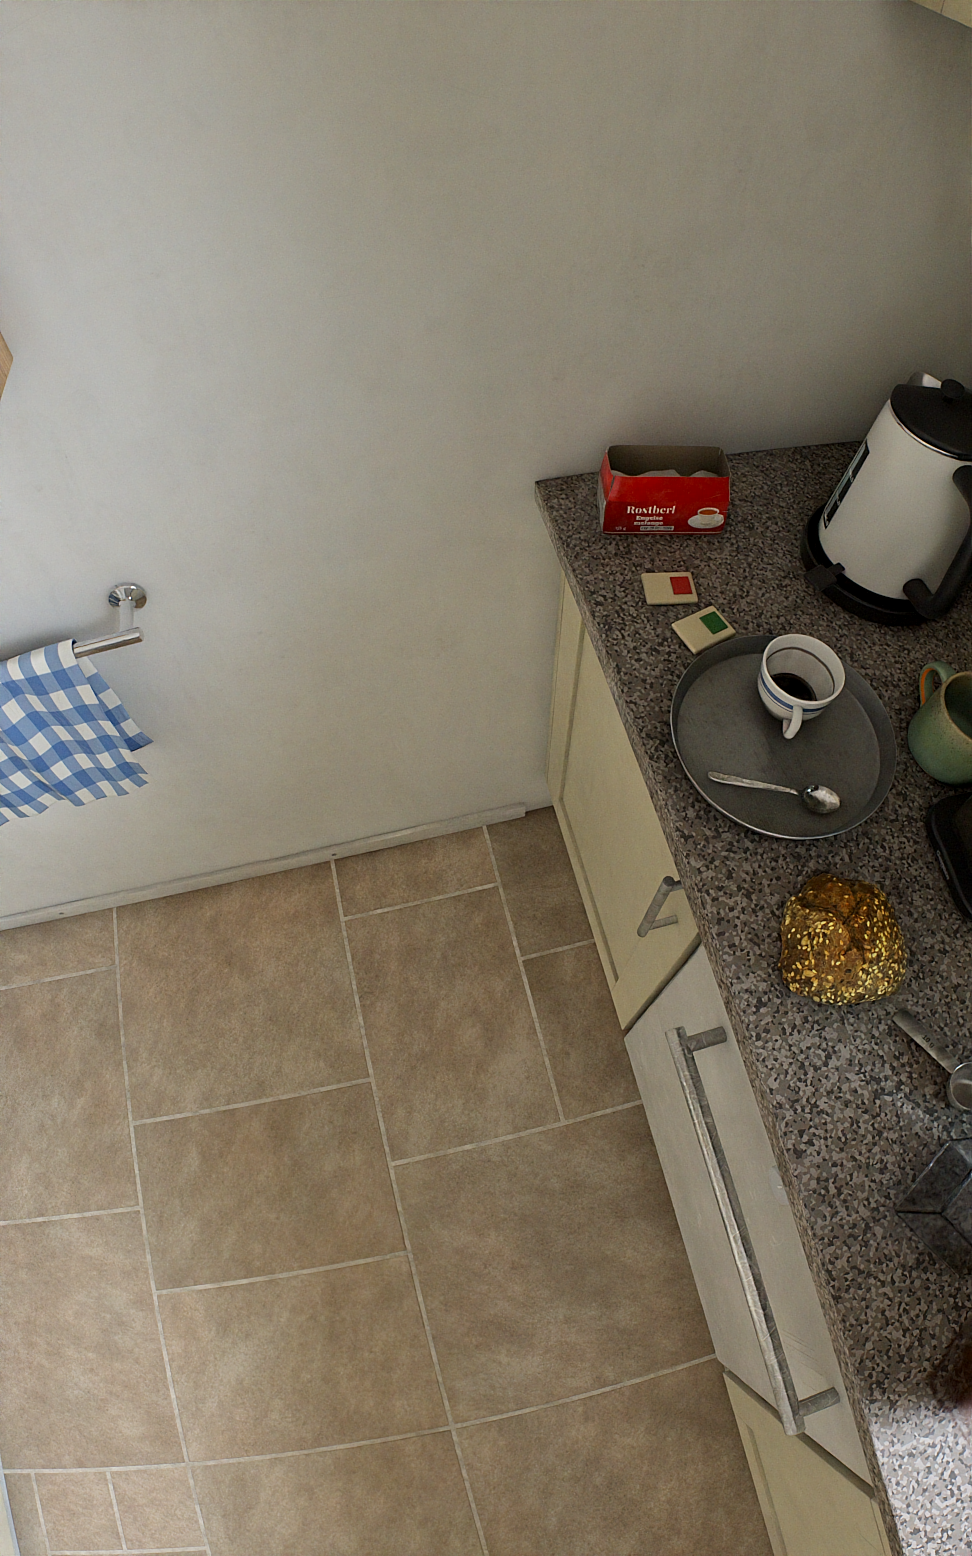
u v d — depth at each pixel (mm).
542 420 824
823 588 768
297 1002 1507
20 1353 1156
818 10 472
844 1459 606
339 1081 1434
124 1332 1193
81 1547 981
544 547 1005
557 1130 1388
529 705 1333
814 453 929
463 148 546
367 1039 1473
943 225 674
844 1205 532
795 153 591
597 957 1546
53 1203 1302
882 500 700
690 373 807
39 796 1058
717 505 815
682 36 487
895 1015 600
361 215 579
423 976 1532
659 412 848
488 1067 1446
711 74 518
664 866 904
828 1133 559
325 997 1513
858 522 738
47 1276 1233
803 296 738
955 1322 480
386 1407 1147
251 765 1281
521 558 1014
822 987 593
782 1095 575
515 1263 1273
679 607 805
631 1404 1144
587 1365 1181
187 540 843
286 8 418
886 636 788
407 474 847
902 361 838
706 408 856
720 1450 1095
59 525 770
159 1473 1067
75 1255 1257
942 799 672
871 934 594
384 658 1126
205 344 646
